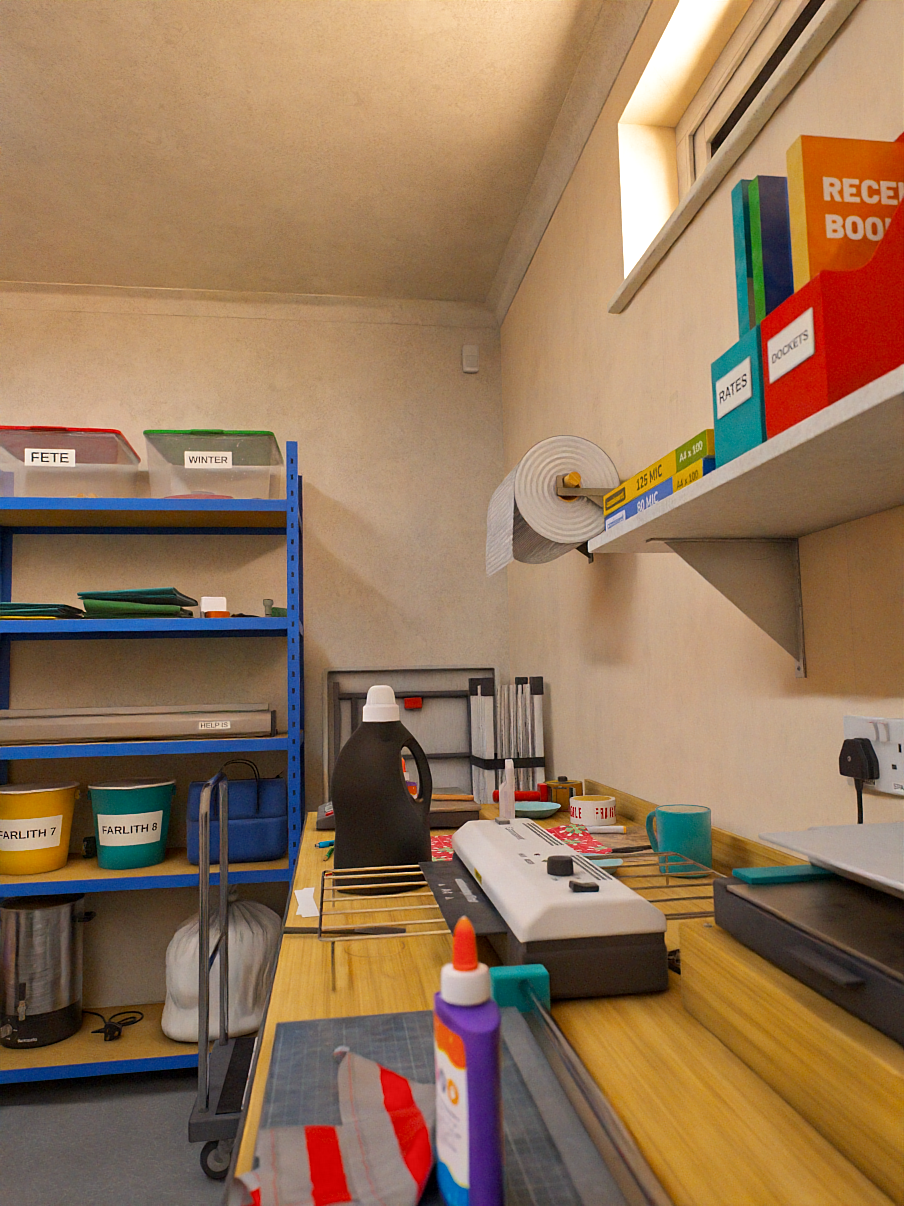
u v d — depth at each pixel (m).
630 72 1.747
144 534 2.841
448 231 2.562
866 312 0.653
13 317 2.866
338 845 1.173
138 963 2.740
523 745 2.550
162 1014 2.502
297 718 2.454
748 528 1.051
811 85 1.094
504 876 0.893
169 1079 2.438
